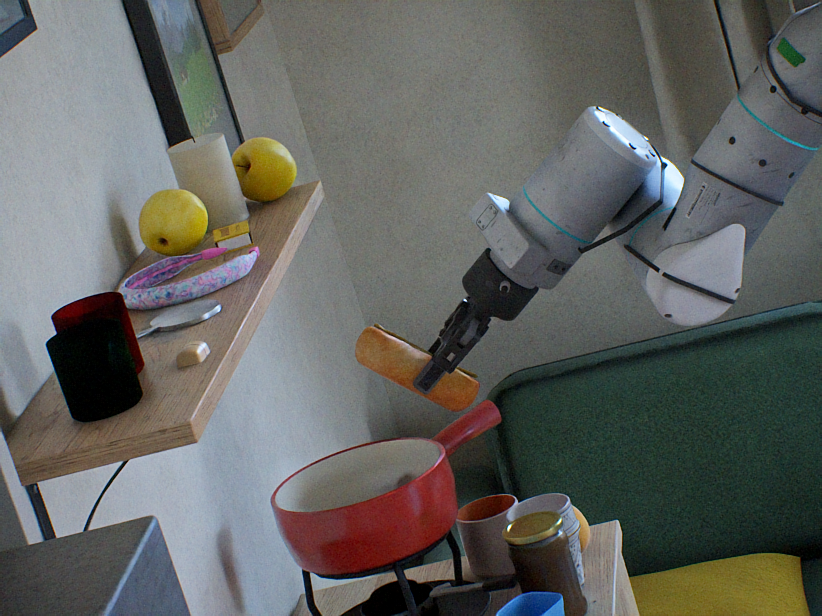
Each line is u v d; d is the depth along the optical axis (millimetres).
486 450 4088
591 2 3851
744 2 3723
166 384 2255
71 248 2591
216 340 2355
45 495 2320
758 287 3962
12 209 2435
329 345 3728
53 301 2488
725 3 3696
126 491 2566
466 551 2993
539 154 3931
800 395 3629
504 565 2973
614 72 3881
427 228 3985
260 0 3731
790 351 3631
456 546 2964
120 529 952
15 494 1191
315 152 3964
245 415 3127
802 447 3636
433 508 2800
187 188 2824
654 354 3691
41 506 2289
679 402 3645
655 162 2657
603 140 2624
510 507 2972
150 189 2955
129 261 2790
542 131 3919
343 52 3912
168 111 3076
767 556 3520
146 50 3056
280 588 3082
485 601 2902
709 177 2569
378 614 2873
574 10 3858
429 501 2795
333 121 3946
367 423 3859
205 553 2795
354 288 4026
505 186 3952
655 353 3691
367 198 3979
